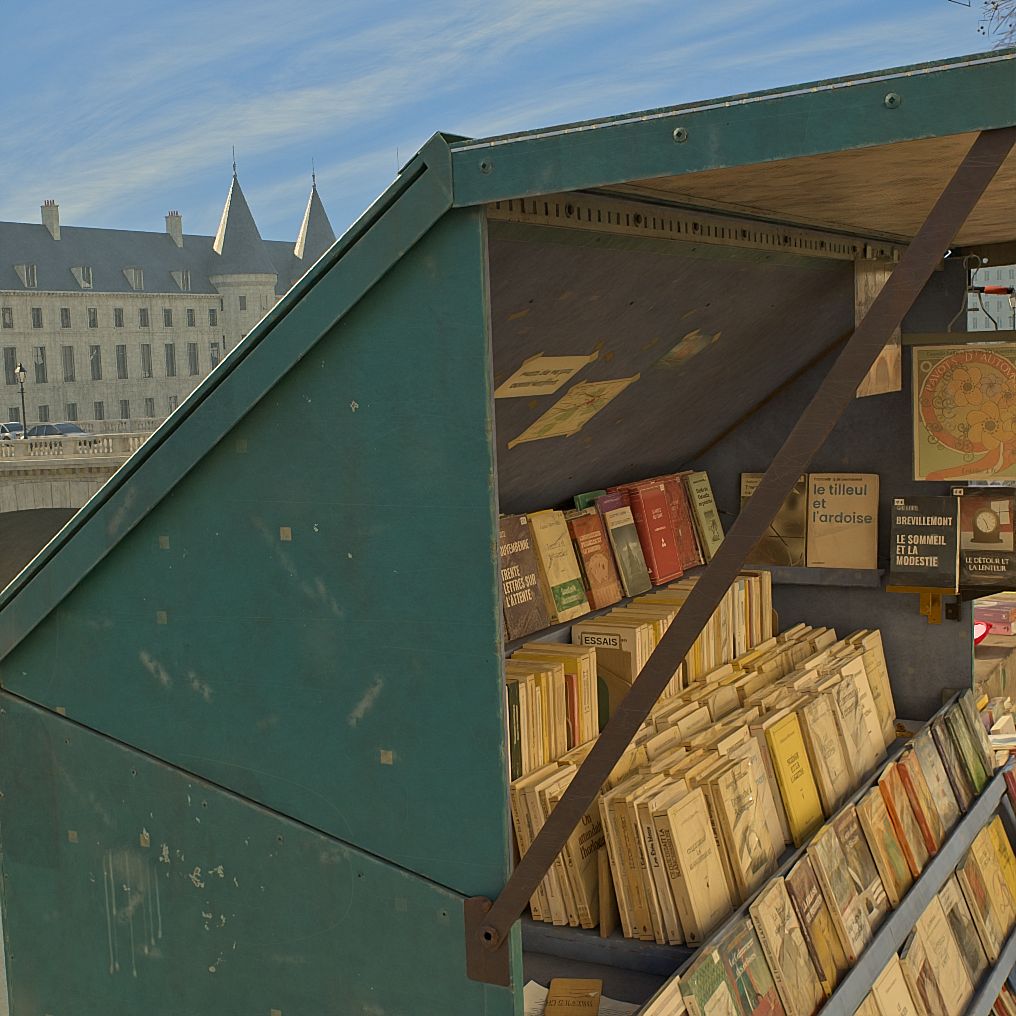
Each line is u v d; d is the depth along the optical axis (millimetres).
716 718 2599
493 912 1367
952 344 3056
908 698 3180
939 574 3021
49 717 1630
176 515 1516
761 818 2221
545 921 2122
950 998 2433
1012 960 2650
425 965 1420
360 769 1438
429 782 1401
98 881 1620
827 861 2175
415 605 1387
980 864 2765
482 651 1357
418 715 1399
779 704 2542
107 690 1590
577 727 2344
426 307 1346
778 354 2923
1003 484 5163
